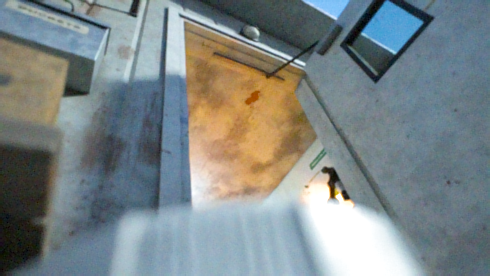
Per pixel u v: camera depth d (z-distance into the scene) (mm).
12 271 401
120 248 116
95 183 690
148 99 1022
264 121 2758
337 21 1910
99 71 1007
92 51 849
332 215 145
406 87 1337
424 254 1094
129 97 983
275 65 2087
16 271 403
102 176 717
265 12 2334
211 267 112
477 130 1043
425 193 1145
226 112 2597
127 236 120
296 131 2934
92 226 620
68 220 601
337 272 120
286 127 2869
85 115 831
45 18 858
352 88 1640
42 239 361
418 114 1253
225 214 129
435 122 1180
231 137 2820
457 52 1174
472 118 1066
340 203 2275
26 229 340
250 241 120
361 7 1739
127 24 1362
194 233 122
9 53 417
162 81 1148
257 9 2312
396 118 1343
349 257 129
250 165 3162
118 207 674
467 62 1131
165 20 1611
